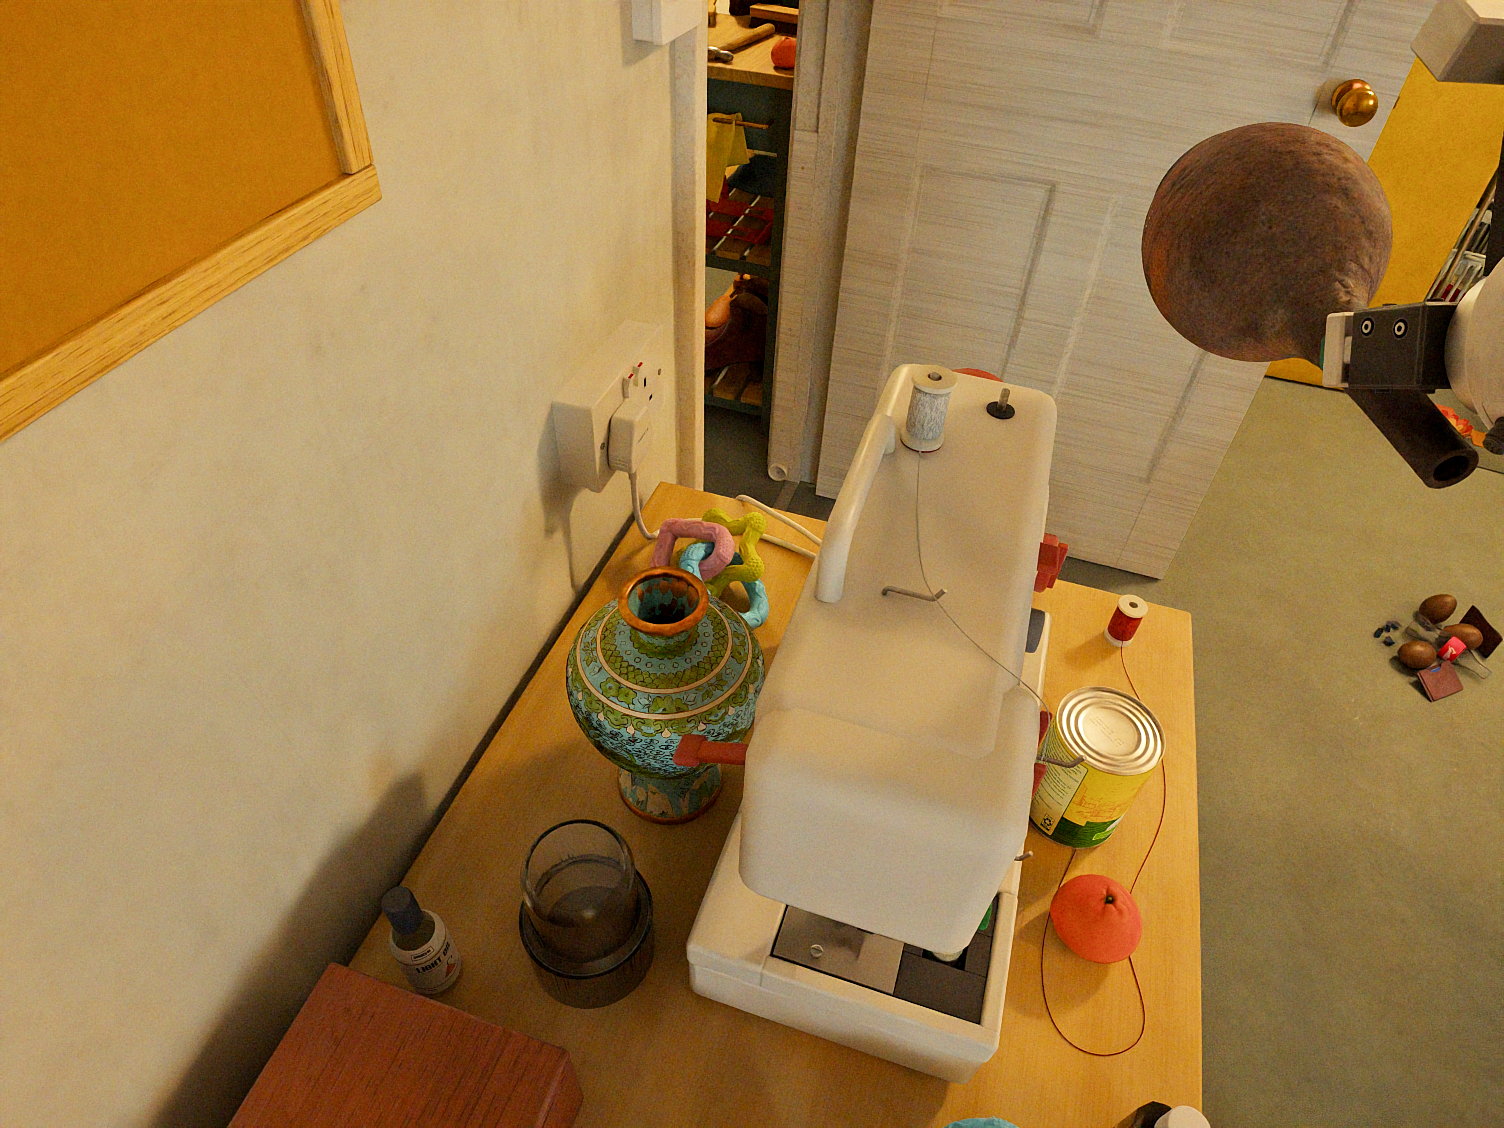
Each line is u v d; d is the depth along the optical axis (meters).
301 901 0.535
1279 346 0.466
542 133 0.580
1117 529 1.894
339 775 0.543
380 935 0.589
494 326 0.586
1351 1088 1.215
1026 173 1.481
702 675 0.552
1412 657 1.765
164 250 0.329
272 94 0.357
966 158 1.495
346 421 0.469
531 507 0.707
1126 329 1.615
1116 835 0.670
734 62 1.710
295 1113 0.436
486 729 0.729
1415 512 2.178
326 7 0.364
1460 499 2.228
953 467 0.518
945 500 0.496
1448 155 2.102
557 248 0.640
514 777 0.683
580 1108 0.522
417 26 0.440
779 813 0.388
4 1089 0.353
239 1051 0.508
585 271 0.692
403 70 0.439
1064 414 1.769
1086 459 1.820
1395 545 2.081
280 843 0.502
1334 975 1.333
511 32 0.517
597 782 0.683
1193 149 0.507
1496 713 1.722
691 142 0.792
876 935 0.521
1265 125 0.474
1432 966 1.347
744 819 0.410
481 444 0.609
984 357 1.743
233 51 0.334
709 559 0.790
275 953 0.521
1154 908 0.629
